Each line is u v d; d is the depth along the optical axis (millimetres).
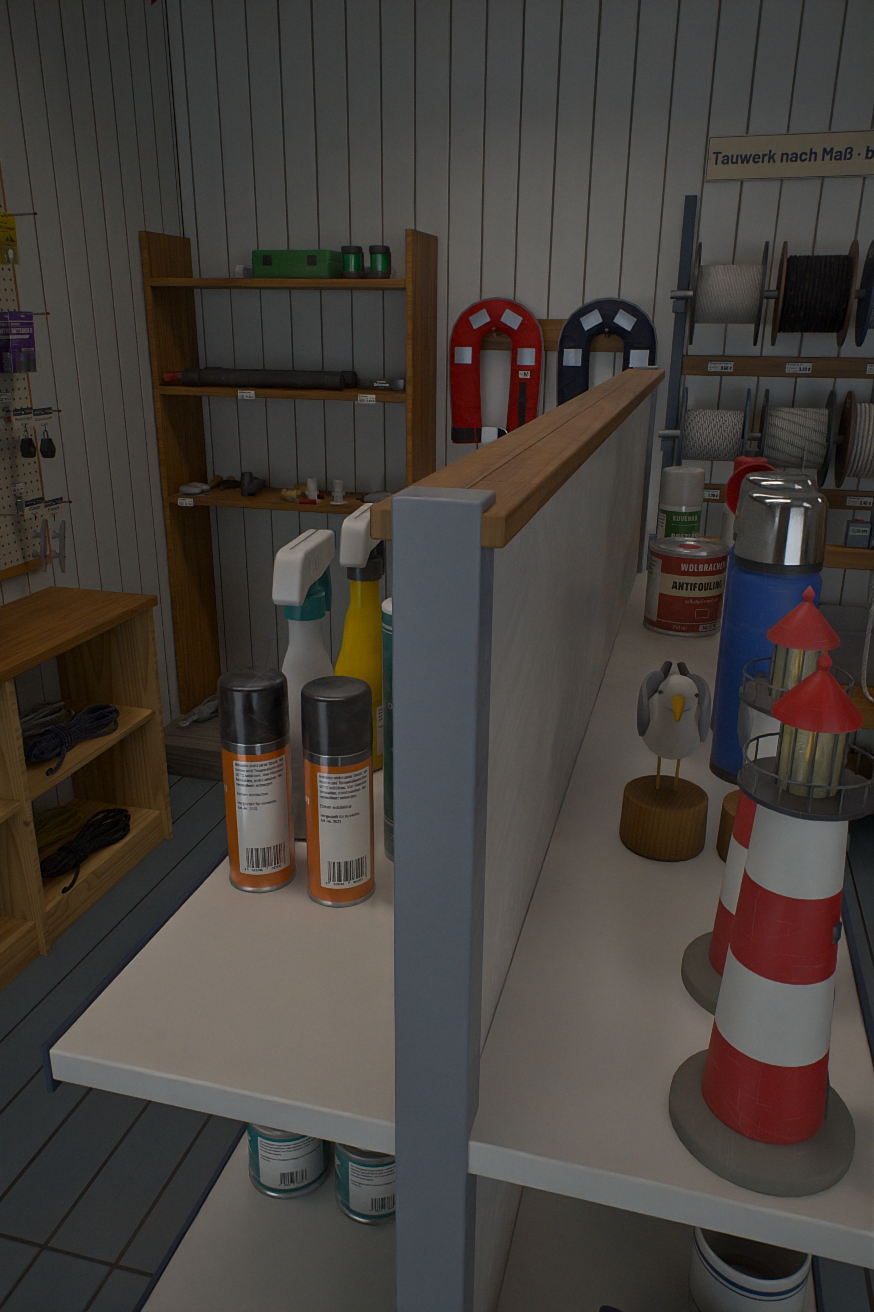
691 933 693
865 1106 544
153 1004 617
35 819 2878
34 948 2476
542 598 646
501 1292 769
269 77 3184
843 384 3029
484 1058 574
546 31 2940
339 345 3400
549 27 2935
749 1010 487
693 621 1331
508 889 623
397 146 3148
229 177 3317
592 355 3193
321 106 3171
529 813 683
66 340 2861
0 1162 1899
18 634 2446
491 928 574
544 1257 798
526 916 711
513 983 639
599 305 3056
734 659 885
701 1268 721
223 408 3586
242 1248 803
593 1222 828
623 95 2940
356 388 3334
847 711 440
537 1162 509
